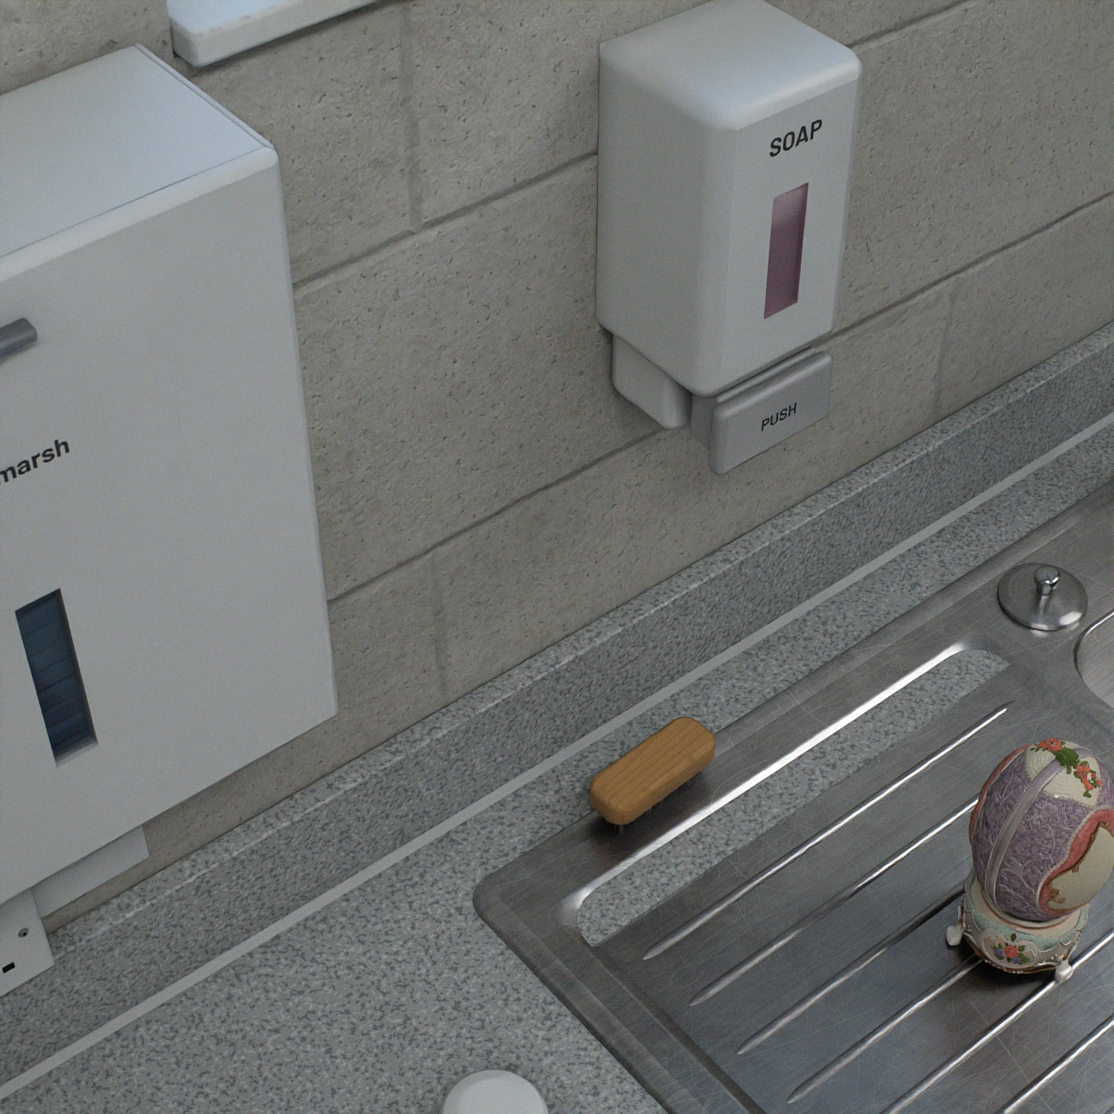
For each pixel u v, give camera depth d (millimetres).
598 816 1327
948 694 1411
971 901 1234
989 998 1234
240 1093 1178
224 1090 1179
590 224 1110
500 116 1017
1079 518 1539
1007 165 1352
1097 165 1430
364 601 1170
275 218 791
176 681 909
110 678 879
